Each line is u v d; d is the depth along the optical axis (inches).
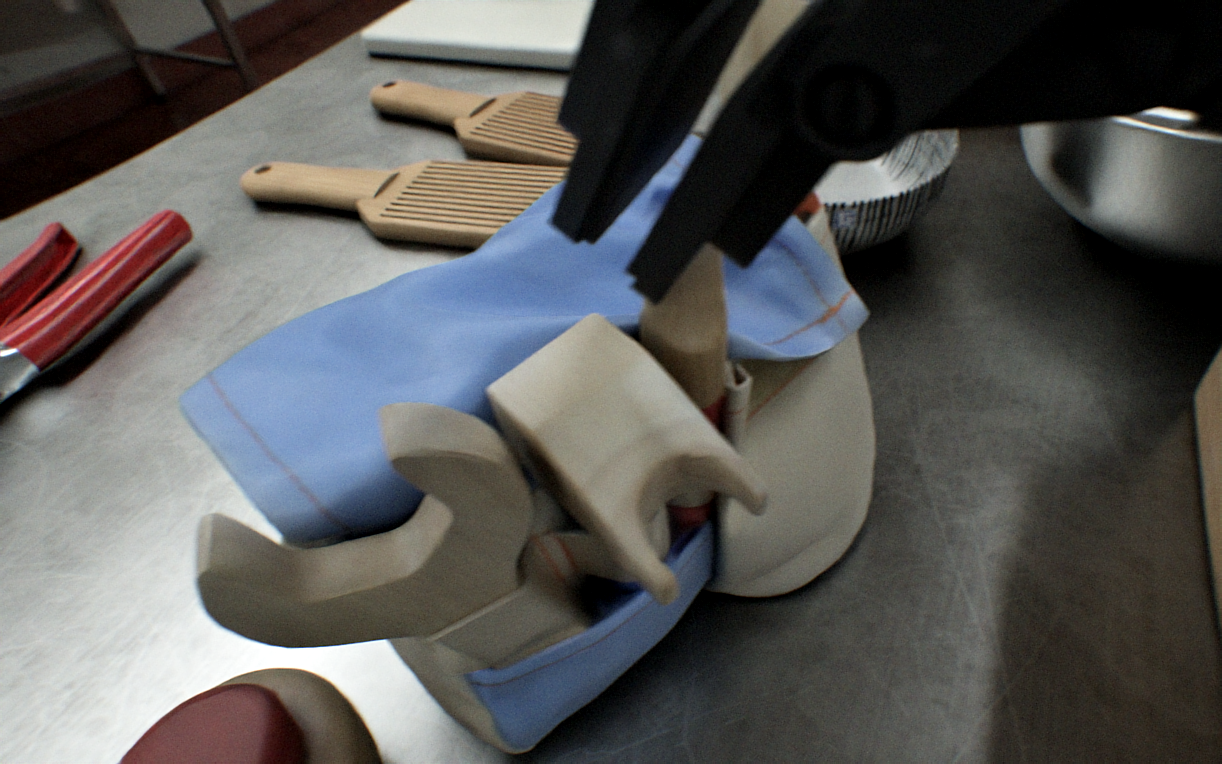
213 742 7.34
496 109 20.50
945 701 8.80
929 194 13.52
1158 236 11.72
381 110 22.01
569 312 7.84
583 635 7.74
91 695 10.25
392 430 5.16
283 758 7.25
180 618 10.87
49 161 105.56
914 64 2.78
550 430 5.79
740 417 7.23
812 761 8.51
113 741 9.77
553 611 7.20
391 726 9.37
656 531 7.22
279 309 15.97
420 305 7.49
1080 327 12.74
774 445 8.43
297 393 7.12
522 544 6.29
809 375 8.51
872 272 14.45
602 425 5.87
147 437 13.63
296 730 7.52
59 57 108.08
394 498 6.31
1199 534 9.94
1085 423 11.34
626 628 8.12
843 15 3.10
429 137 20.96
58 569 11.78
